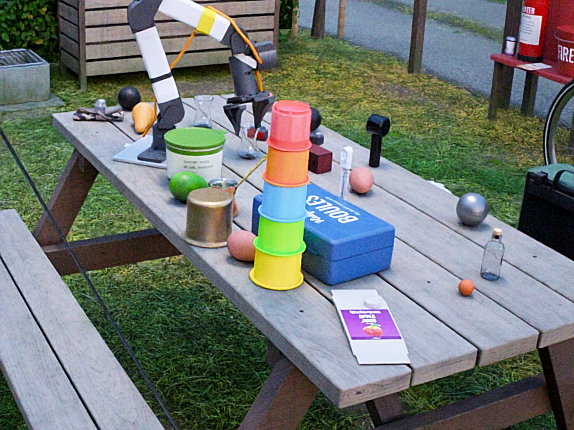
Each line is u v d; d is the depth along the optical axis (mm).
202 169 2056
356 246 1617
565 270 1674
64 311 2149
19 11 6032
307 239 1656
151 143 2314
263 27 6047
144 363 2711
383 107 5352
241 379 2598
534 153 4584
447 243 1799
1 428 2415
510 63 4871
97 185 4139
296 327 1490
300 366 1428
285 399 1515
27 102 5476
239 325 2925
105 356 1958
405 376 1360
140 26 2141
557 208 1963
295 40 6908
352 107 5347
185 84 5887
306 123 1507
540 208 2013
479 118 5208
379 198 2033
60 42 6020
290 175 1535
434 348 1417
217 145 2044
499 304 1560
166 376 2660
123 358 2745
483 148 4627
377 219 1686
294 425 1548
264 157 1905
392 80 6044
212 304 3078
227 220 1786
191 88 5790
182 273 3298
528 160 4484
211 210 1761
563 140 4801
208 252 1767
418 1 5975
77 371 1902
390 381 1350
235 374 2659
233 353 2753
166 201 2019
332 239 1602
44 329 2069
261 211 1603
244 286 1631
